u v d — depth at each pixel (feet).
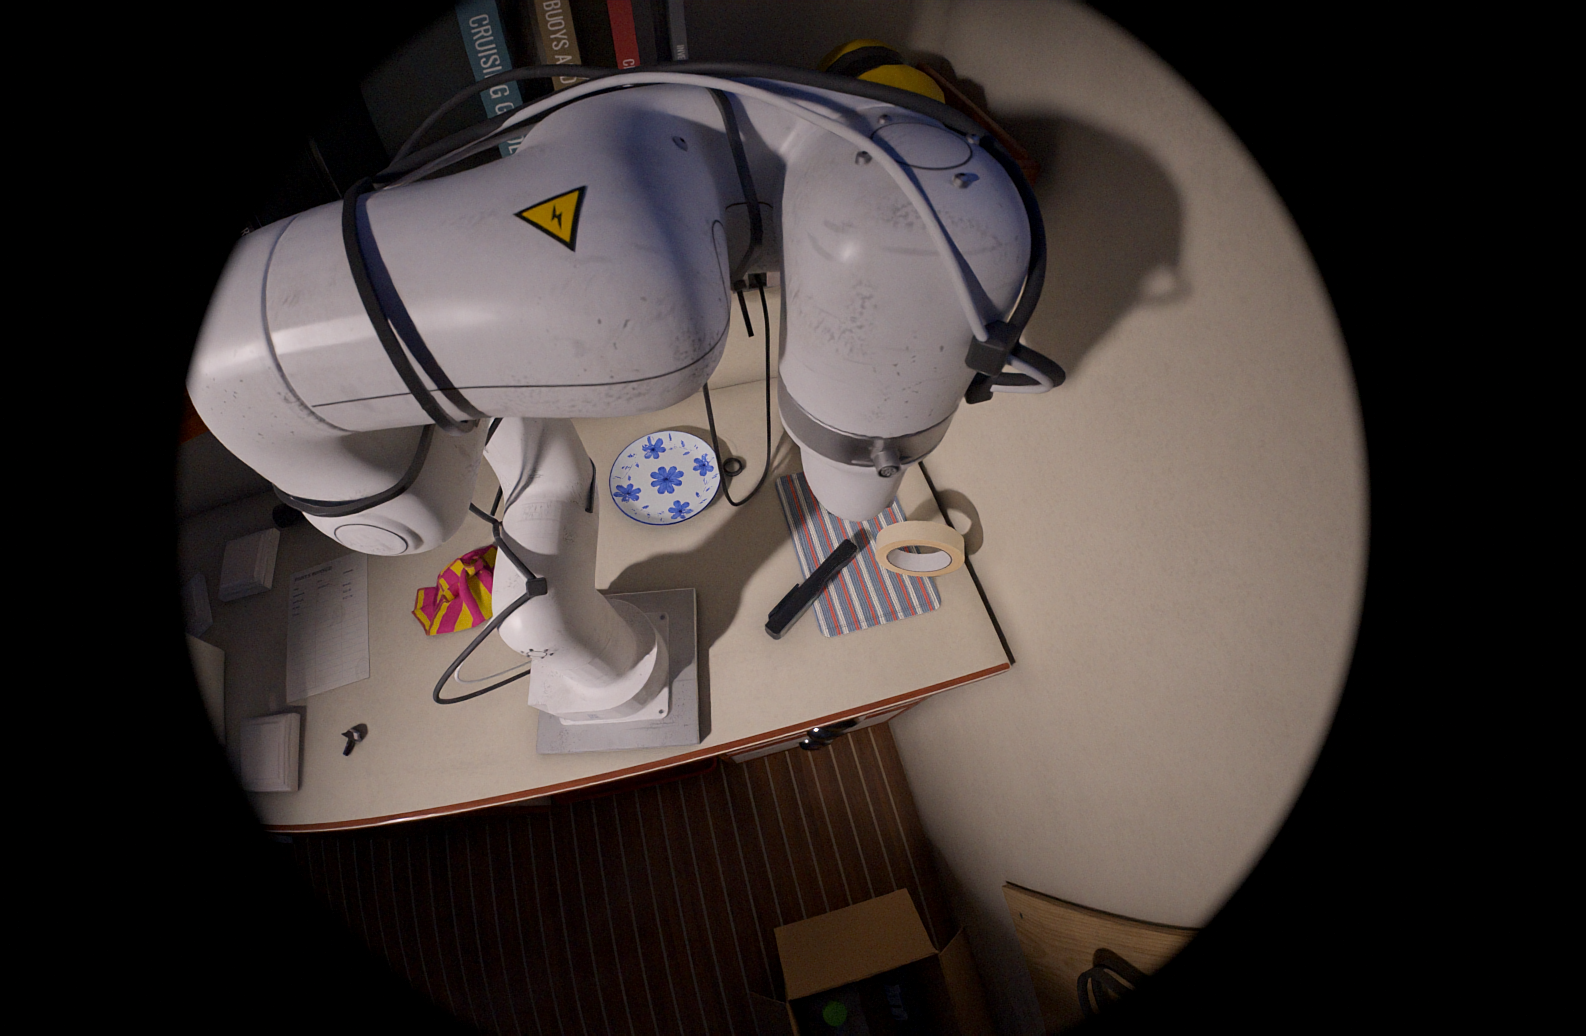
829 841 3.954
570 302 0.430
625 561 2.338
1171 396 1.159
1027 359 0.511
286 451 0.552
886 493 0.768
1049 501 1.725
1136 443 1.301
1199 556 1.170
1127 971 1.465
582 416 0.554
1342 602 0.806
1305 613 0.904
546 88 1.335
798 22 1.455
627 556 2.350
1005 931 2.726
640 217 0.435
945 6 1.472
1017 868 2.464
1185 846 1.313
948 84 1.527
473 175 0.445
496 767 1.913
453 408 0.517
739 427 2.705
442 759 1.919
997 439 1.952
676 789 4.135
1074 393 1.492
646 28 1.374
